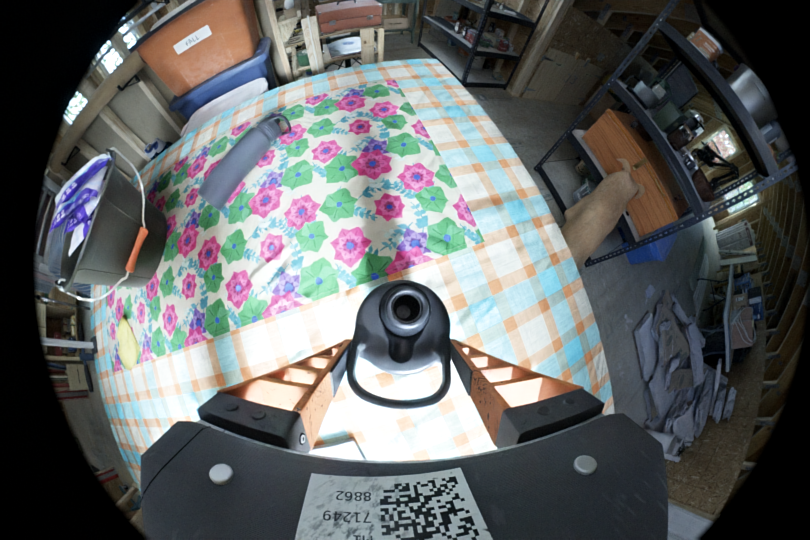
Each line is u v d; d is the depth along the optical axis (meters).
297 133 0.426
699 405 0.765
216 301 0.312
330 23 0.752
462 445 0.311
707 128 2.018
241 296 0.324
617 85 0.643
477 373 0.086
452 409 0.328
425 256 0.388
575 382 0.363
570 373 0.367
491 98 1.797
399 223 0.397
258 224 0.361
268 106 0.445
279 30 0.628
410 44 1.997
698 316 1.633
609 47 1.103
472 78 1.751
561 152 1.730
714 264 2.172
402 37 2.056
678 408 0.956
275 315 0.328
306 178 0.398
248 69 0.577
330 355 0.110
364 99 0.477
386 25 1.702
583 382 0.365
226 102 0.544
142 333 0.247
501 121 1.705
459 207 0.422
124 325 0.223
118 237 0.159
